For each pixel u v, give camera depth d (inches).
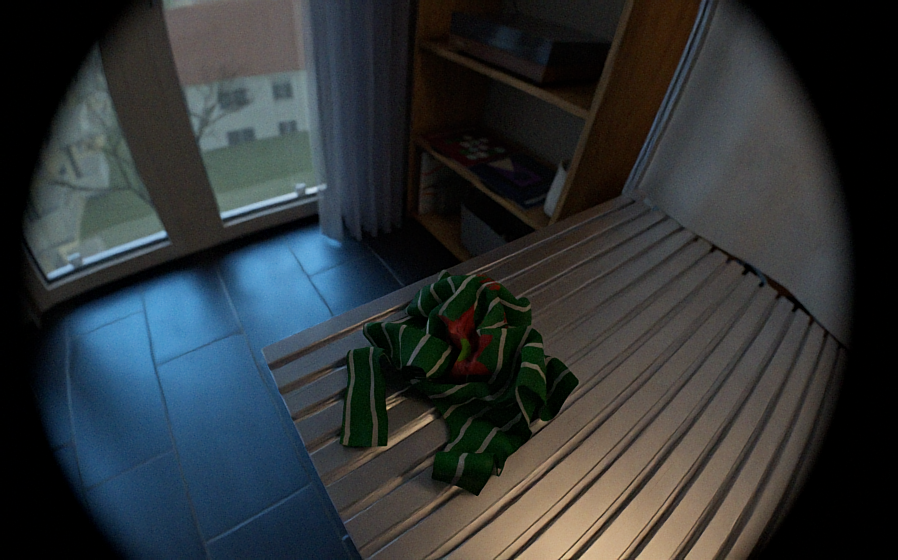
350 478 11.72
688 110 22.39
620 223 24.40
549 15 49.16
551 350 16.23
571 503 11.87
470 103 63.02
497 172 53.50
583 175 39.53
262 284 56.50
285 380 13.97
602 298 18.91
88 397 39.98
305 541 33.39
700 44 19.16
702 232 24.14
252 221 62.10
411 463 12.28
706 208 23.24
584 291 19.85
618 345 16.78
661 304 19.03
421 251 65.75
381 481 11.76
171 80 42.00
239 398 43.09
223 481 36.23
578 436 13.96
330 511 35.65
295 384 14.10
